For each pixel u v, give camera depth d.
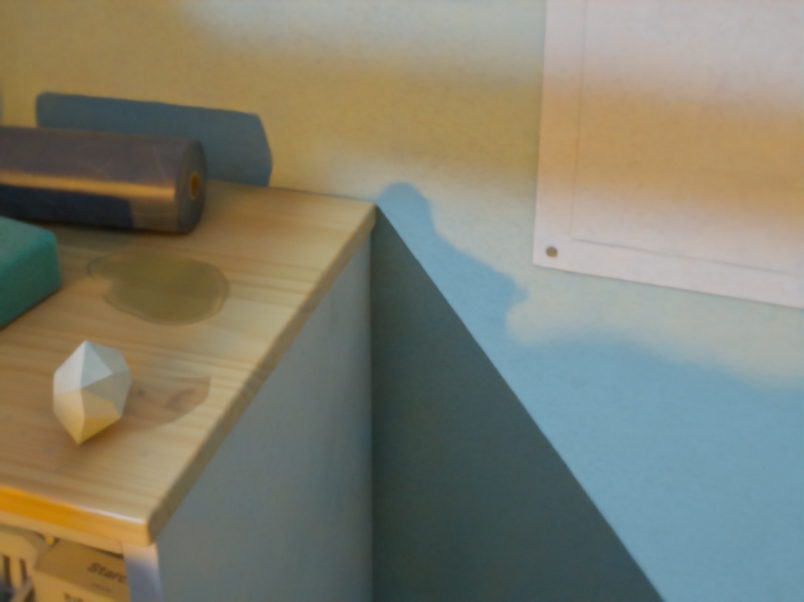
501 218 0.802
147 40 0.810
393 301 0.853
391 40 0.765
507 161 0.782
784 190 0.736
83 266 0.750
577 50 0.733
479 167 0.789
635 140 0.748
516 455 0.885
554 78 0.745
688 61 0.716
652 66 0.724
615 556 0.903
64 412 0.596
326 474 0.824
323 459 0.813
